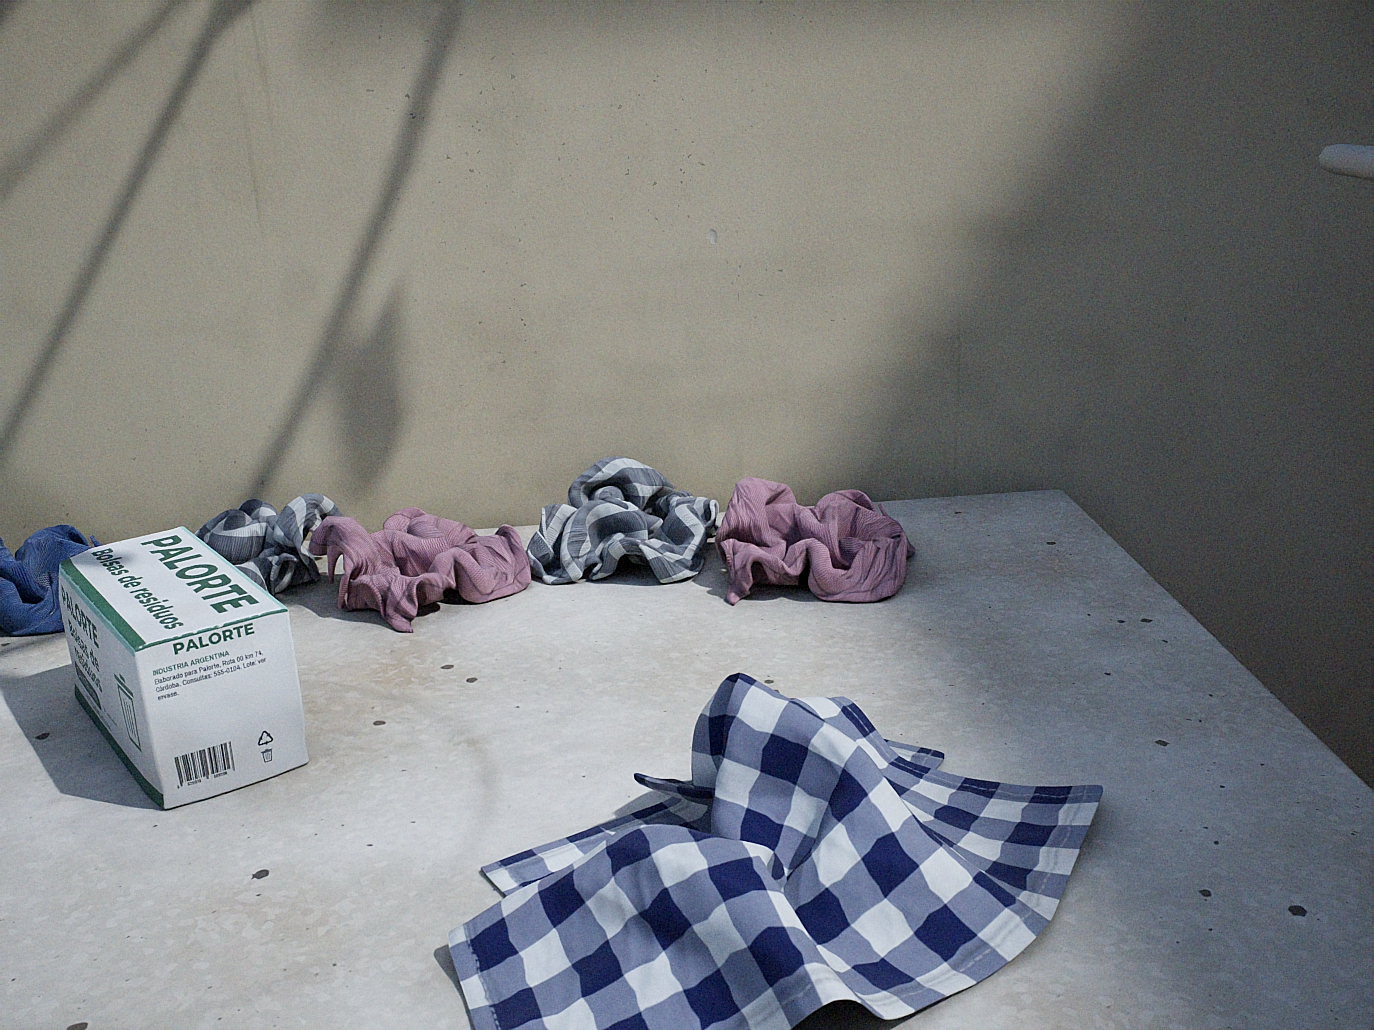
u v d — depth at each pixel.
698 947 0.360
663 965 0.363
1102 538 0.679
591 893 0.378
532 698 0.546
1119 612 0.594
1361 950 0.373
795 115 0.701
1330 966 0.368
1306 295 0.743
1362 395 0.761
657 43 0.687
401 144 0.695
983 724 0.505
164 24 0.673
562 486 0.753
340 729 0.530
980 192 0.717
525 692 0.551
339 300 0.717
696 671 0.561
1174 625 0.578
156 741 0.469
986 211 0.720
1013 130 0.709
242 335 0.720
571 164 0.702
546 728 0.521
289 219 0.703
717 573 0.663
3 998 0.386
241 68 0.680
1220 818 0.438
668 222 0.714
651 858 0.372
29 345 0.716
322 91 0.686
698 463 0.753
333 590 0.669
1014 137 0.710
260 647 0.483
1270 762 0.469
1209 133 0.714
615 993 0.362
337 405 0.733
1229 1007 0.355
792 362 0.739
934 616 0.600
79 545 0.682
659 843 0.376
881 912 0.383
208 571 0.523
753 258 0.721
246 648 0.480
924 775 0.467
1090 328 0.742
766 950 0.345
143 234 0.702
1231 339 0.748
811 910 0.383
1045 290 0.734
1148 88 0.706
